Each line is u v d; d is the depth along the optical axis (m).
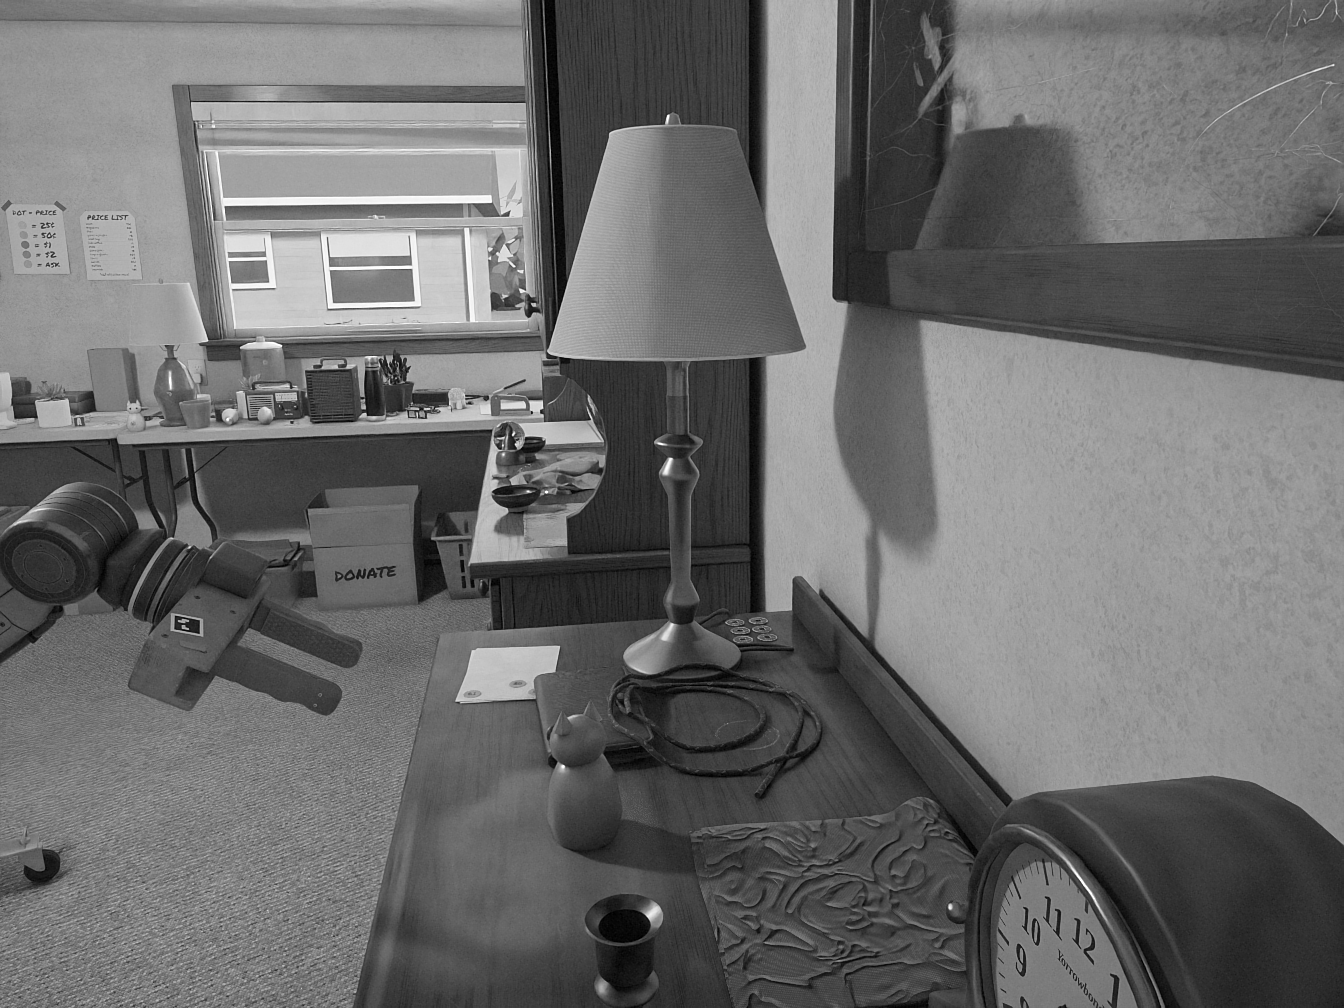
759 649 1.195
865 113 1.022
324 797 2.567
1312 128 0.448
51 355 4.283
